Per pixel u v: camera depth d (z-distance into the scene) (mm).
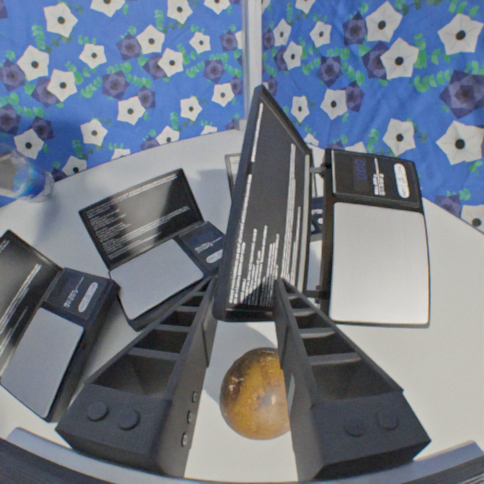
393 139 319
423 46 198
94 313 148
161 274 189
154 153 492
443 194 280
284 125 130
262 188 104
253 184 98
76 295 157
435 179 283
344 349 54
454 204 268
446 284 181
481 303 158
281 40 398
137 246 224
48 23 229
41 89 295
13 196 224
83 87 345
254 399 92
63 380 112
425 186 303
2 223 308
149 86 425
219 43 433
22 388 102
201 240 222
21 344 124
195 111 529
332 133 428
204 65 456
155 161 447
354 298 114
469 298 165
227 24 406
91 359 141
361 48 275
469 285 177
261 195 103
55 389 105
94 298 155
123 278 185
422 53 204
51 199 358
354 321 114
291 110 495
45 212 320
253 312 94
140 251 227
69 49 281
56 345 126
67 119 365
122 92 400
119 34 314
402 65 238
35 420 99
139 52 361
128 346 50
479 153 206
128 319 158
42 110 321
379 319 109
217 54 451
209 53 440
